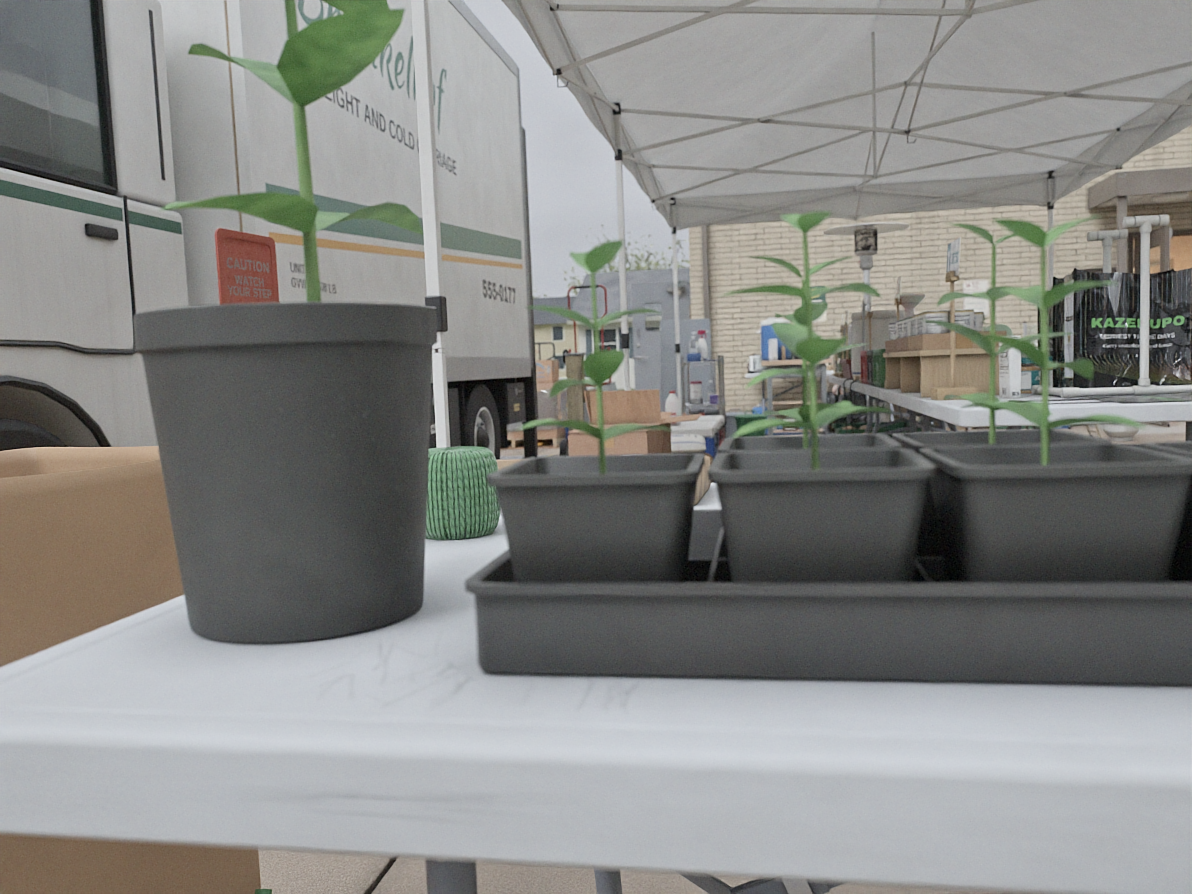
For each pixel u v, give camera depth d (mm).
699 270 11873
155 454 1176
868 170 7586
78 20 3217
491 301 6799
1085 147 6733
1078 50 5174
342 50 487
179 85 3686
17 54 3105
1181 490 375
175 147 3712
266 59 3798
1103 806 305
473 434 6461
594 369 442
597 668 411
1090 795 305
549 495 417
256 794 360
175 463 485
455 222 6054
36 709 404
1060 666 378
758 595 392
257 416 464
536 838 341
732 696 384
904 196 7758
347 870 1702
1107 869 306
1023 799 309
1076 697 368
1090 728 337
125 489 957
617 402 3943
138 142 3352
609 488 412
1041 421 425
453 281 5989
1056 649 377
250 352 458
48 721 386
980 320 3211
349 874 1688
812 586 388
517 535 423
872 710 363
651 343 13332
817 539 402
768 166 7609
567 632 412
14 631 868
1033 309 11213
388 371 492
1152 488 375
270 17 3837
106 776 371
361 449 485
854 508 396
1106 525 381
